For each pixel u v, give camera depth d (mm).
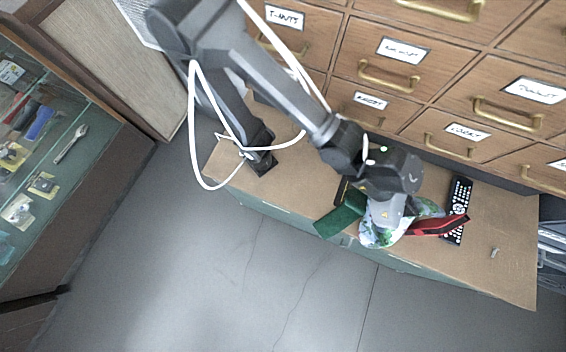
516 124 336
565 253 677
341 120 290
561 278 1118
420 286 1183
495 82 322
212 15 228
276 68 256
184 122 1529
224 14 233
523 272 524
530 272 524
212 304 1157
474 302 1157
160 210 1324
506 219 565
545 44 260
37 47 752
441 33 295
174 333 1115
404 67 358
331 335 1110
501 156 452
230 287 1184
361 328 1120
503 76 310
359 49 360
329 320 1132
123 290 1181
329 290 1178
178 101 1340
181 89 1325
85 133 1082
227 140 644
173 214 1316
